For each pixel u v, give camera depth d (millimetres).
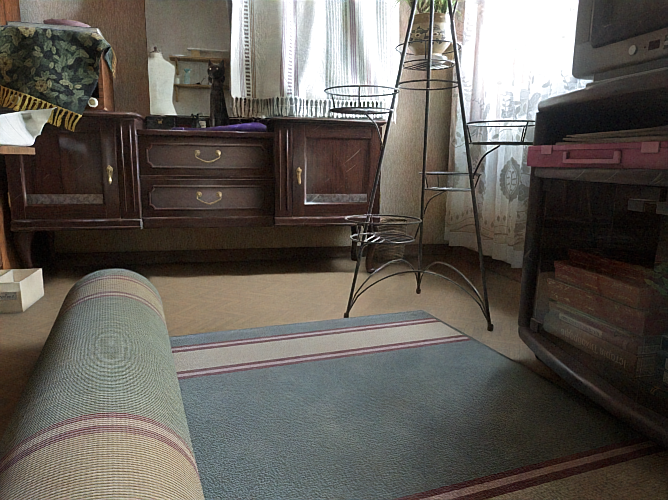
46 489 413
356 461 764
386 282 1928
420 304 1639
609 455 789
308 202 1961
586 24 947
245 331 1332
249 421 876
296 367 1106
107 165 1774
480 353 1201
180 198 1875
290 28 1865
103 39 1726
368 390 1000
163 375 710
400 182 2419
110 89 1898
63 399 566
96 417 523
